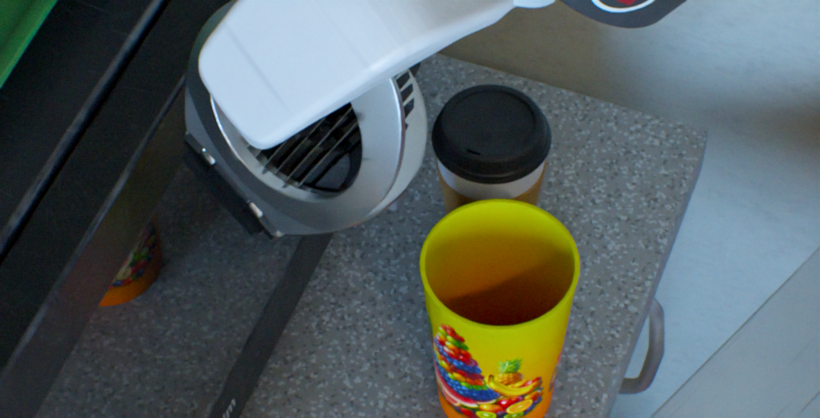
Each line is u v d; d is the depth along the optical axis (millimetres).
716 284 1579
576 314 996
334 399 967
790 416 1080
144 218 733
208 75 525
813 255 1154
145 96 727
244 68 516
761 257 1521
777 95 1351
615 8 499
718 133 1415
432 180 1058
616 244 1024
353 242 1032
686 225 1528
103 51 741
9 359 650
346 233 1036
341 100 509
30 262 677
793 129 1375
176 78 732
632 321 992
